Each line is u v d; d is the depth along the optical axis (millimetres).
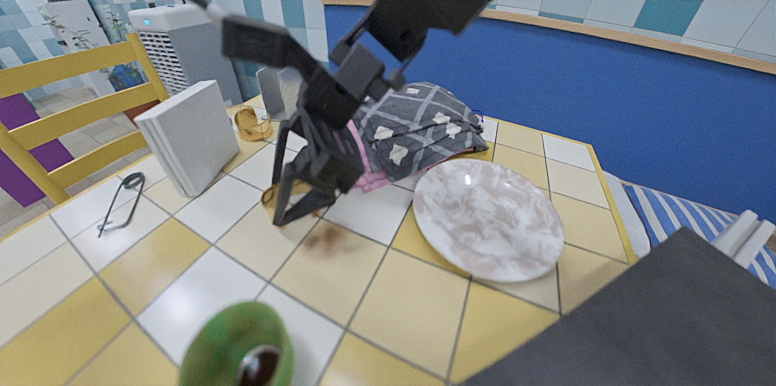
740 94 592
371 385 157
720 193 742
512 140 406
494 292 209
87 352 155
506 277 202
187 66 1138
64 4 1736
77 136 1829
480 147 355
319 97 204
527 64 830
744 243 212
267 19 1225
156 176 313
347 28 1046
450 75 977
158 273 208
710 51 572
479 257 220
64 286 190
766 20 510
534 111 908
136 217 257
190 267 215
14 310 170
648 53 652
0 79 400
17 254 210
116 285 196
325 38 1152
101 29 2008
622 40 657
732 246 208
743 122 619
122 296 189
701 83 625
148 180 306
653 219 664
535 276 201
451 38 896
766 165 639
